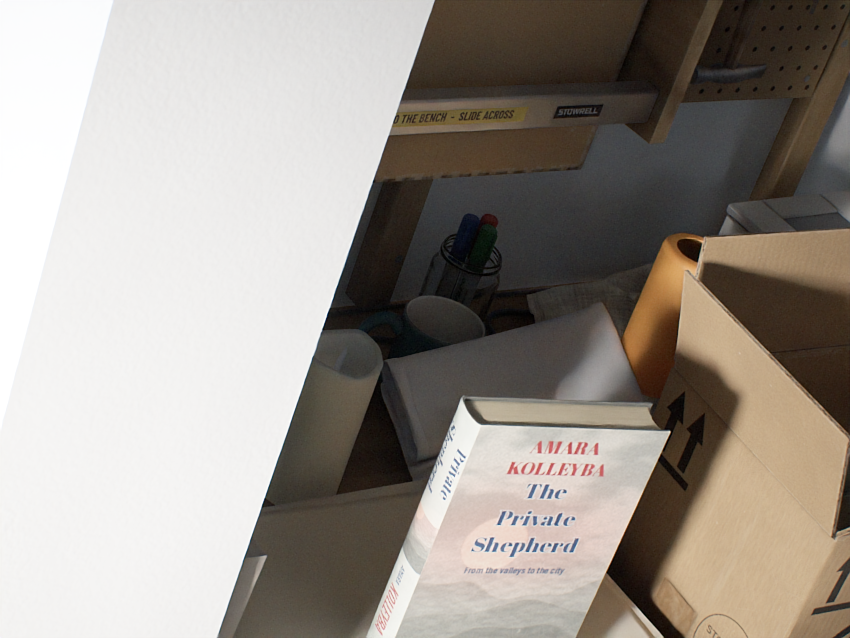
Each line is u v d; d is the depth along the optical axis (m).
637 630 2.021
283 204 1.332
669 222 2.643
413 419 2.143
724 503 2.004
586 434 1.769
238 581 1.544
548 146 2.041
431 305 2.281
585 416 1.785
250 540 1.551
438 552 1.792
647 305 2.216
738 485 1.988
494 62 1.941
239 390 1.407
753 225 2.495
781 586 1.953
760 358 1.904
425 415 2.152
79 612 1.452
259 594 1.906
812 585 1.925
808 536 1.922
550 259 2.568
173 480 1.424
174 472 1.420
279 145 1.302
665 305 2.201
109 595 1.457
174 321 1.341
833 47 2.568
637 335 2.231
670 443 2.056
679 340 2.017
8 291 1.296
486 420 1.739
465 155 1.991
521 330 2.210
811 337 2.128
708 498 2.021
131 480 1.404
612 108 1.993
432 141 1.958
